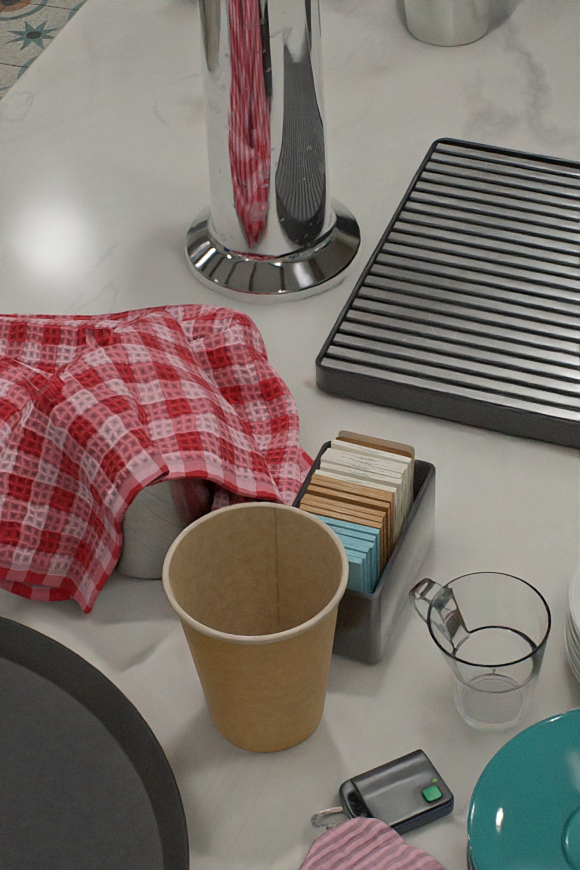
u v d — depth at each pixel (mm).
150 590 1022
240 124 1130
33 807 913
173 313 1163
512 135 1327
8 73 3112
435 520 1053
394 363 1120
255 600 952
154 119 1359
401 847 881
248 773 929
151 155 1326
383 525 964
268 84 1107
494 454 1090
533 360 1143
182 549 903
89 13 1477
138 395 989
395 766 913
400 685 967
